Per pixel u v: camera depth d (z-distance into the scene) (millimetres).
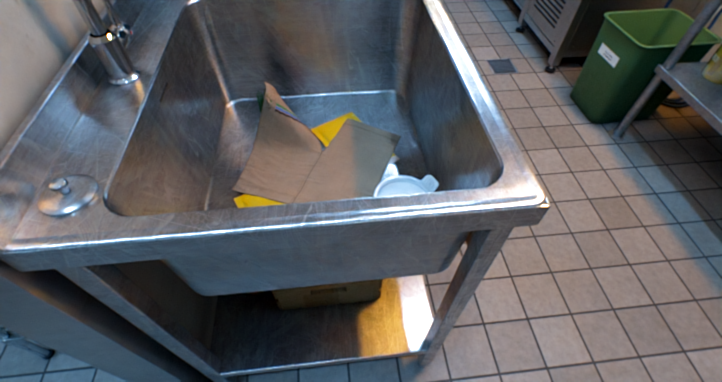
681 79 1519
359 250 599
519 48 2405
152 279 797
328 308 1094
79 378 1146
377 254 619
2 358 1180
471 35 2504
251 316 1077
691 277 1387
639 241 1484
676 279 1381
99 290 544
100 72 634
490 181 559
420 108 924
